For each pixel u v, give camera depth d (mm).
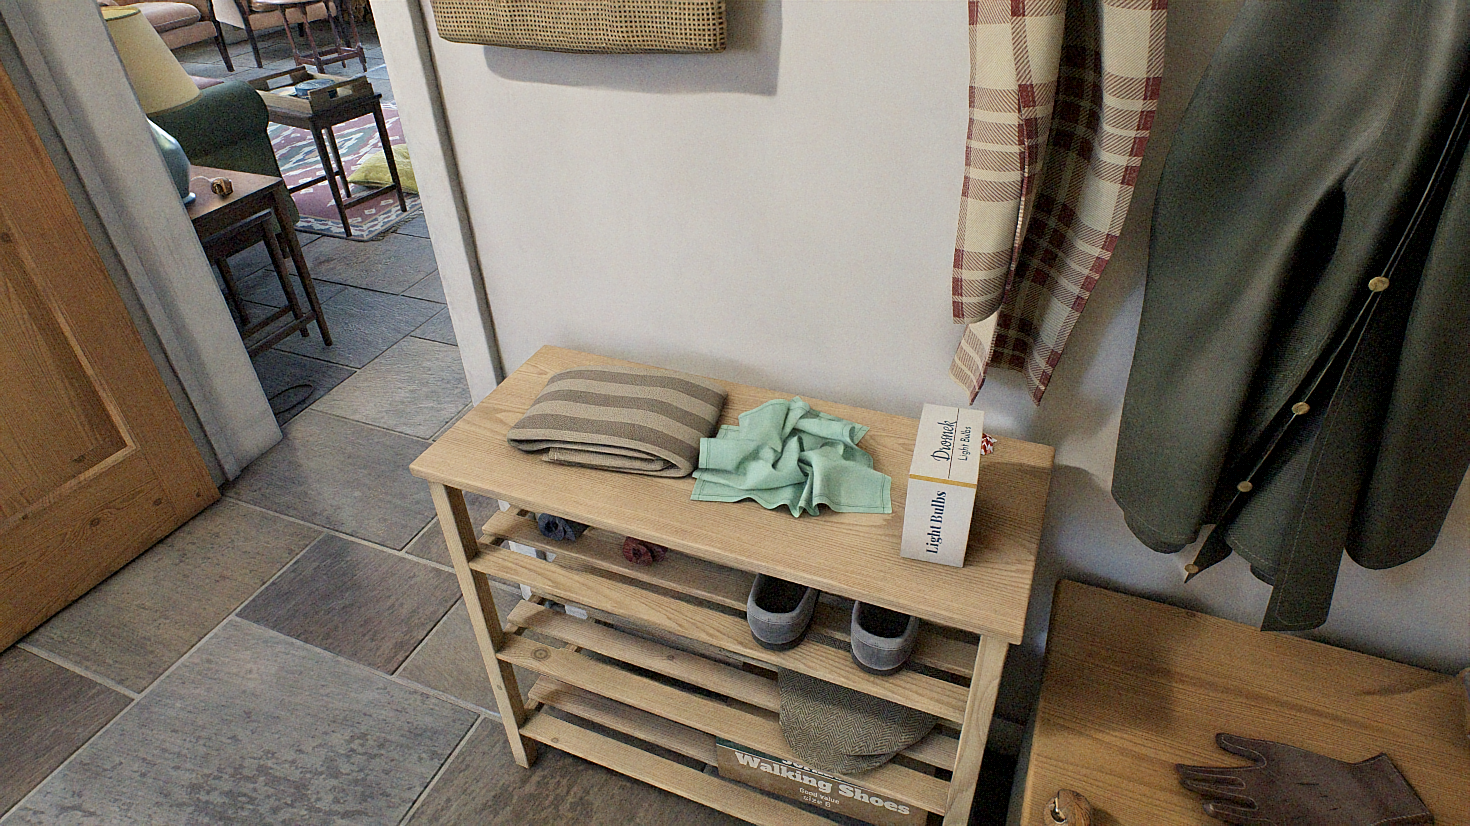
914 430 1084
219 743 1505
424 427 2258
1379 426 777
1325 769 897
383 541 1909
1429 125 617
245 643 1687
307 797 1416
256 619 1736
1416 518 824
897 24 886
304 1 4910
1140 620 1088
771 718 1249
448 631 1692
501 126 1149
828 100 958
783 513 967
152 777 1456
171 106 2006
